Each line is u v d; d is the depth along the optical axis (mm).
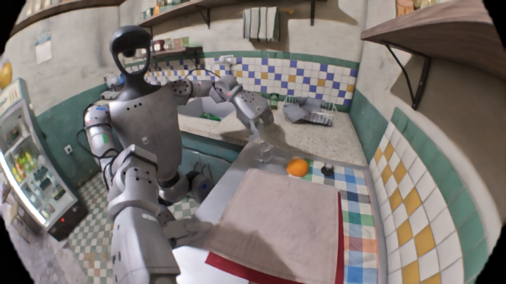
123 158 156
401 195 262
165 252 84
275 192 416
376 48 525
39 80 543
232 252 272
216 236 302
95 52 1114
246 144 662
